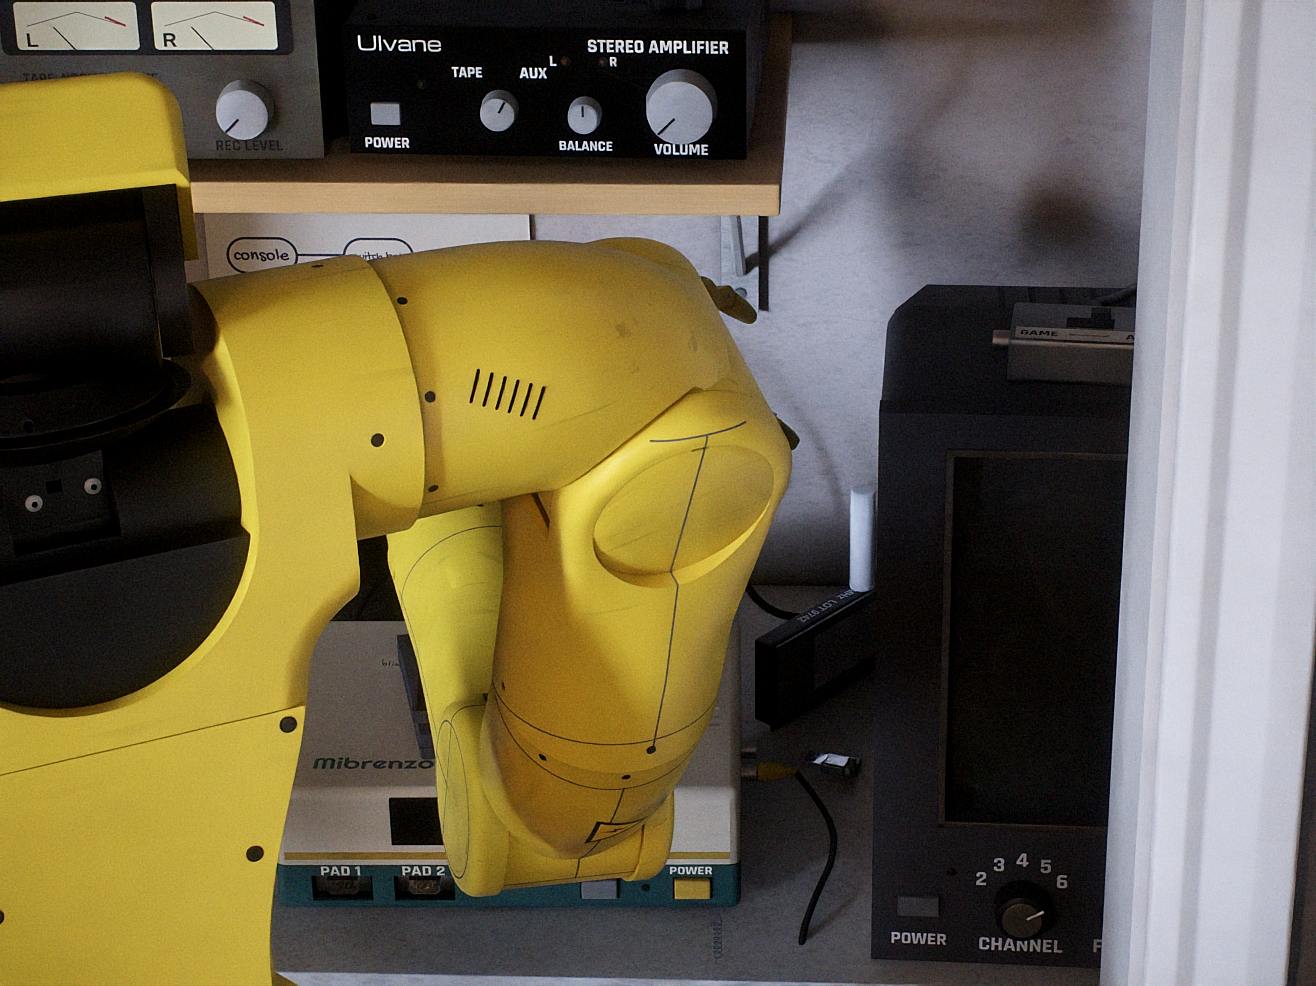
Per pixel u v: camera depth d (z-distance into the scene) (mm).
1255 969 1273
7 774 1058
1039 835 1644
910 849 1655
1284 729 1222
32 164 1055
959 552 1585
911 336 1628
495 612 1435
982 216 1972
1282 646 1206
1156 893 1269
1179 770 1241
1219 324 1154
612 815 1293
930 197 1969
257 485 1064
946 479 1556
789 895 1759
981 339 1623
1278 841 1245
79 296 1041
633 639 1202
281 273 1097
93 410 1042
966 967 1694
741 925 1733
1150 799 1260
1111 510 1563
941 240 1981
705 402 1141
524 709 1250
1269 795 1236
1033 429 1540
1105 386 1567
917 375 1583
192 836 1093
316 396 1067
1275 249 1138
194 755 1084
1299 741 1224
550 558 1183
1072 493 1563
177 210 1059
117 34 1649
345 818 1720
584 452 1123
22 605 1051
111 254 1045
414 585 1487
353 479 1079
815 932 1726
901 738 1626
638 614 1194
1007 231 1976
